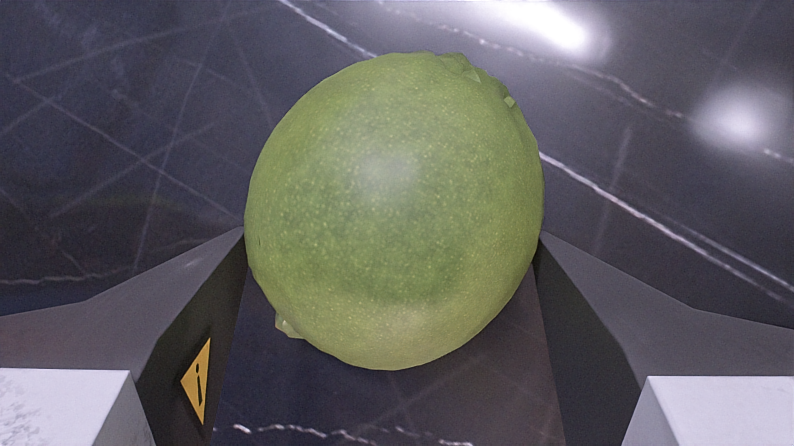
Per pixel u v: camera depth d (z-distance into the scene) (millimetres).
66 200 175
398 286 101
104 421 66
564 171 151
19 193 178
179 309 89
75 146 174
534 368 156
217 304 108
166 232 171
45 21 172
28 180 177
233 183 166
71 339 80
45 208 177
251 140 164
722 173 144
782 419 67
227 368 171
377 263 99
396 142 99
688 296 148
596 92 148
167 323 85
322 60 159
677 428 66
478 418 159
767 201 143
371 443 165
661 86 145
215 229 168
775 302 144
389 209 97
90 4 170
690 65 144
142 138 170
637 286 101
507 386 157
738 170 144
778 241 143
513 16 150
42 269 179
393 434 163
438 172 99
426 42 154
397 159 98
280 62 161
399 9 155
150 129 169
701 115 144
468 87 107
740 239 145
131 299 93
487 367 158
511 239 106
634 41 146
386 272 100
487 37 152
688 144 145
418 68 108
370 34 157
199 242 169
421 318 104
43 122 175
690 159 145
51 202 176
